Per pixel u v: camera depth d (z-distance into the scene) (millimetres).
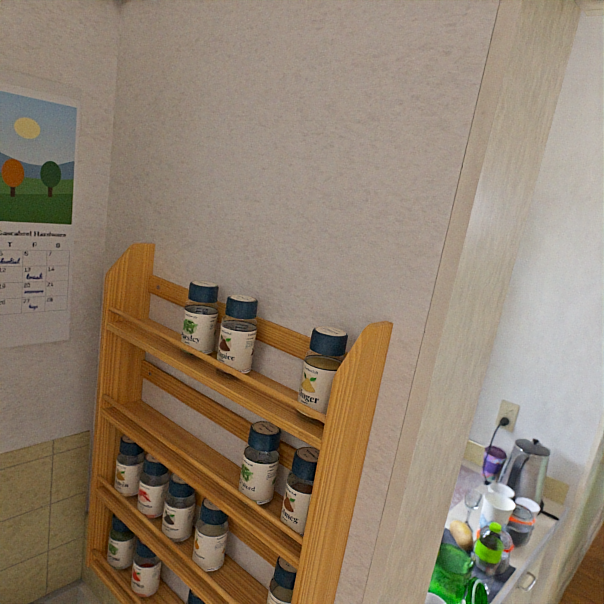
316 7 584
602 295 1749
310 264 621
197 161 743
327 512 559
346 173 575
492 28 460
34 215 824
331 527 576
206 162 730
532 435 1940
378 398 572
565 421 1860
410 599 684
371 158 553
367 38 544
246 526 622
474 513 1747
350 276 583
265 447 625
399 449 560
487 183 495
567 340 1833
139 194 847
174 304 809
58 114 809
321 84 588
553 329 1860
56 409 954
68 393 963
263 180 660
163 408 853
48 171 821
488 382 2034
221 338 648
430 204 513
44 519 994
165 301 824
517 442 1822
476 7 467
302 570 563
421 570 684
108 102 867
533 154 563
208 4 701
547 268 1857
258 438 624
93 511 886
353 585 618
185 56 741
